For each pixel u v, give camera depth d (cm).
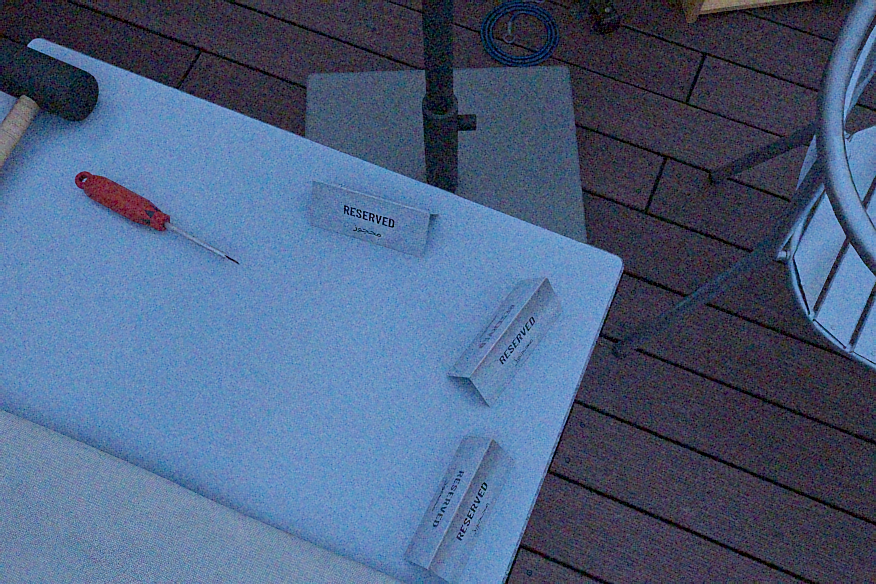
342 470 76.5
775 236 110.7
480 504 73.2
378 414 78.4
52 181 87.5
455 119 137.7
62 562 72.5
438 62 122.4
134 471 73.8
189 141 89.1
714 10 179.9
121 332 81.5
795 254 117.5
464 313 81.9
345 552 74.0
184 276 83.5
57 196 86.9
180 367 80.2
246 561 70.1
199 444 77.5
